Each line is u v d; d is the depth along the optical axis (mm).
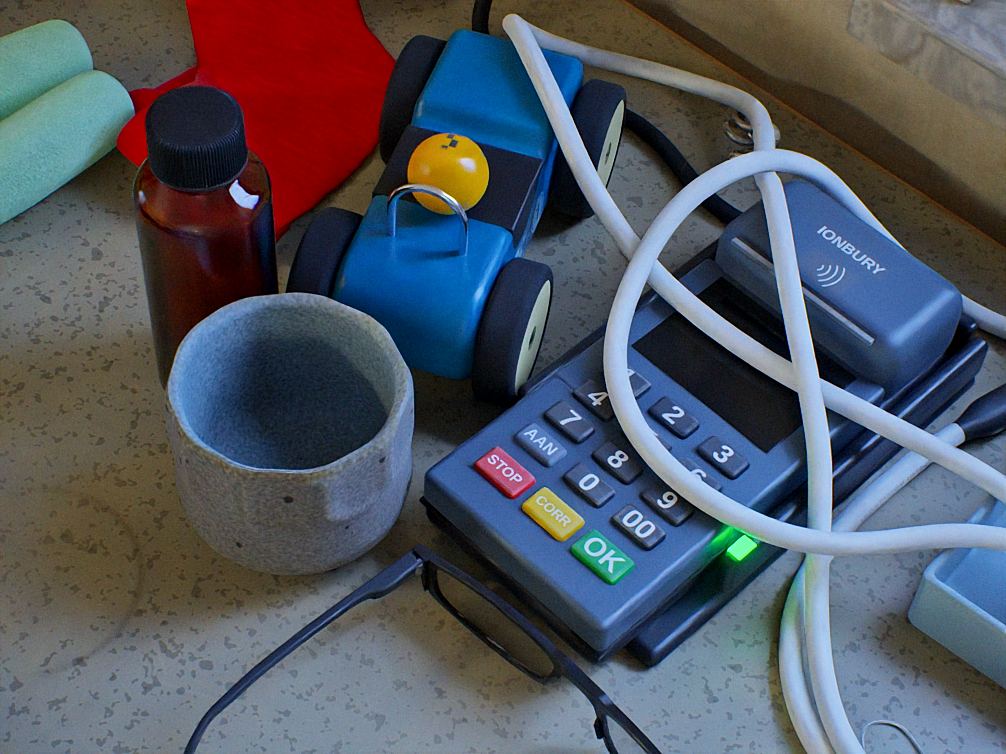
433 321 651
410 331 655
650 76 789
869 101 783
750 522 610
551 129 694
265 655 619
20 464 661
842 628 635
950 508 667
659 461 619
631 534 611
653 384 650
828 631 618
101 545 642
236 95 769
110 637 620
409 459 627
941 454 635
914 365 660
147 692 609
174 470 662
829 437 641
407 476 626
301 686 613
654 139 764
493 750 602
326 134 760
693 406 645
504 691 615
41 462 662
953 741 611
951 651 630
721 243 679
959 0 719
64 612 625
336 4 798
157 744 598
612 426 639
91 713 603
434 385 690
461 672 618
